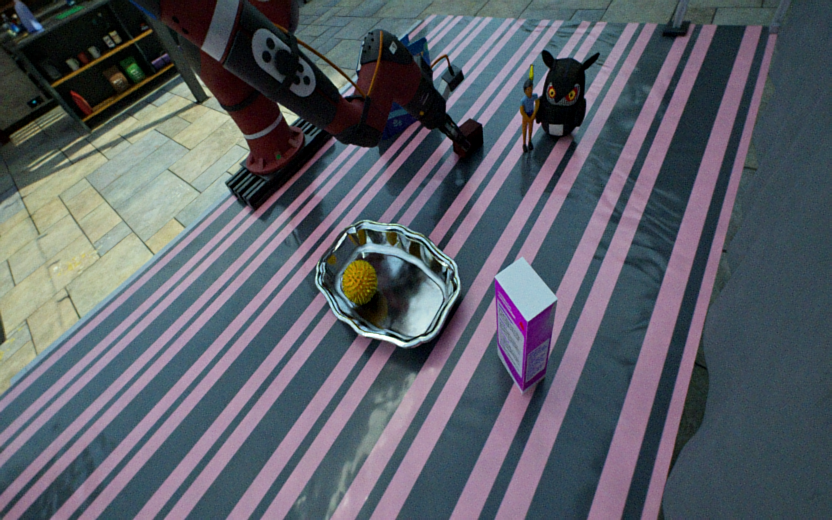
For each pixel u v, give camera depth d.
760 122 0.704
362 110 0.646
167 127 4.042
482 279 0.685
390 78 0.673
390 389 0.601
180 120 4.075
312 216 0.933
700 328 0.535
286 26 0.795
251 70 0.521
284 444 0.590
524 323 0.414
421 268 0.736
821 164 0.348
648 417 0.484
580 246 0.674
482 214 0.786
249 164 1.057
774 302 0.378
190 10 0.453
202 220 1.053
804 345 0.263
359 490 0.521
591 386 0.525
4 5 5.238
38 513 0.628
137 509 0.588
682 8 0.980
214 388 0.690
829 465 0.207
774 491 0.250
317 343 0.693
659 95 0.874
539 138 0.892
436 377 0.593
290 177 1.073
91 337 0.866
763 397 0.289
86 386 0.776
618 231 0.672
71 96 4.470
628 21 2.906
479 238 0.748
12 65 5.081
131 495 0.604
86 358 0.827
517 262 0.454
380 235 0.784
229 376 0.698
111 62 4.675
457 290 0.627
